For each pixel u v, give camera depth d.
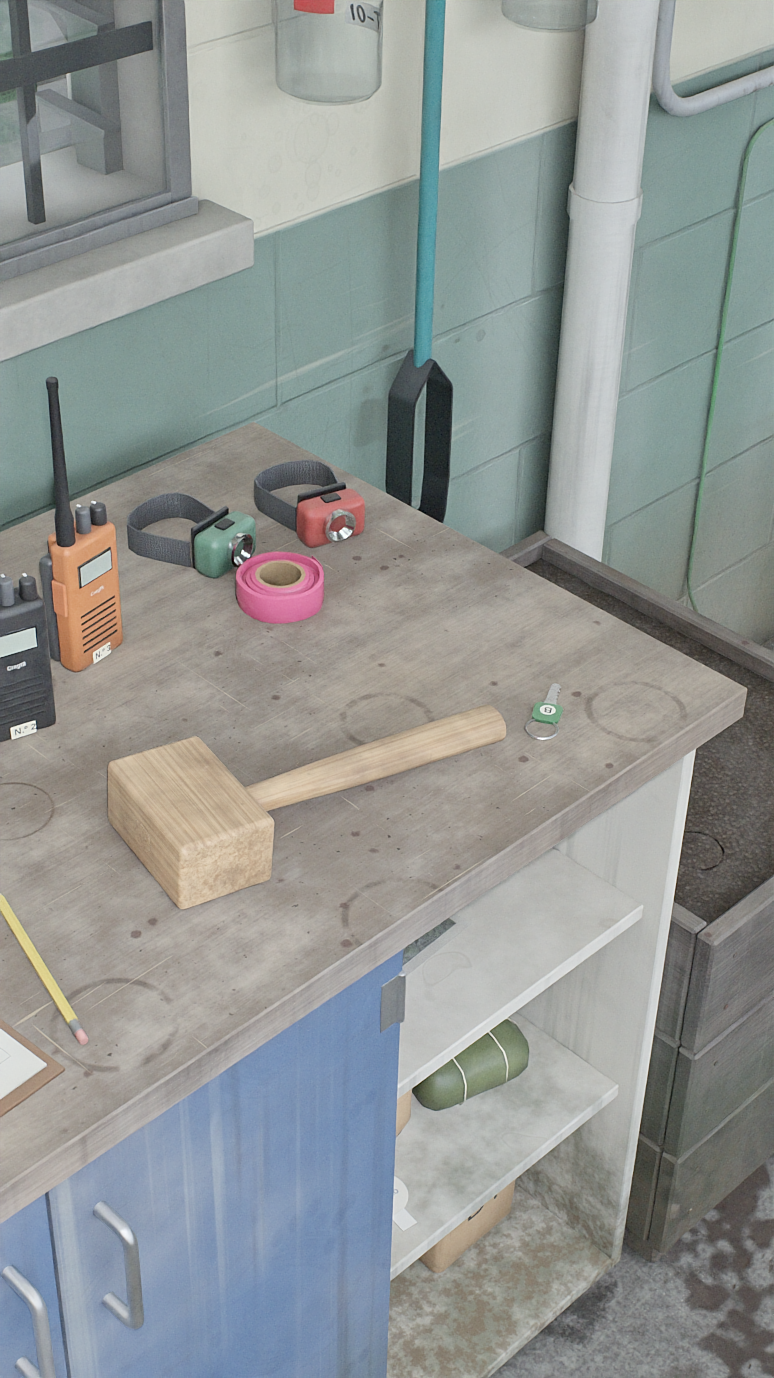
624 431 2.576
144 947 1.337
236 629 1.642
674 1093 1.980
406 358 2.155
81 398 1.871
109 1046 1.264
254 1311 1.506
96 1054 1.258
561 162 2.233
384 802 1.466
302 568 1.671
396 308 2.140
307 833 1.436
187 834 1.341
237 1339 1.506
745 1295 2.148
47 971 1.309
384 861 1.413
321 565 1.677
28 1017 1.283
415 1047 1.630
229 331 1.973
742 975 1.925
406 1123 1.854
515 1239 2.072
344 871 1.404
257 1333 1.525
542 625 1.657
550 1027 1.963
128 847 1.419
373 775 1.458
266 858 1.377
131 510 1.790
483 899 1.776
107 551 1.553
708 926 1.861
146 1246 1.353
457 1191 1.807
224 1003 1.297
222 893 1.370
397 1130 1.844
